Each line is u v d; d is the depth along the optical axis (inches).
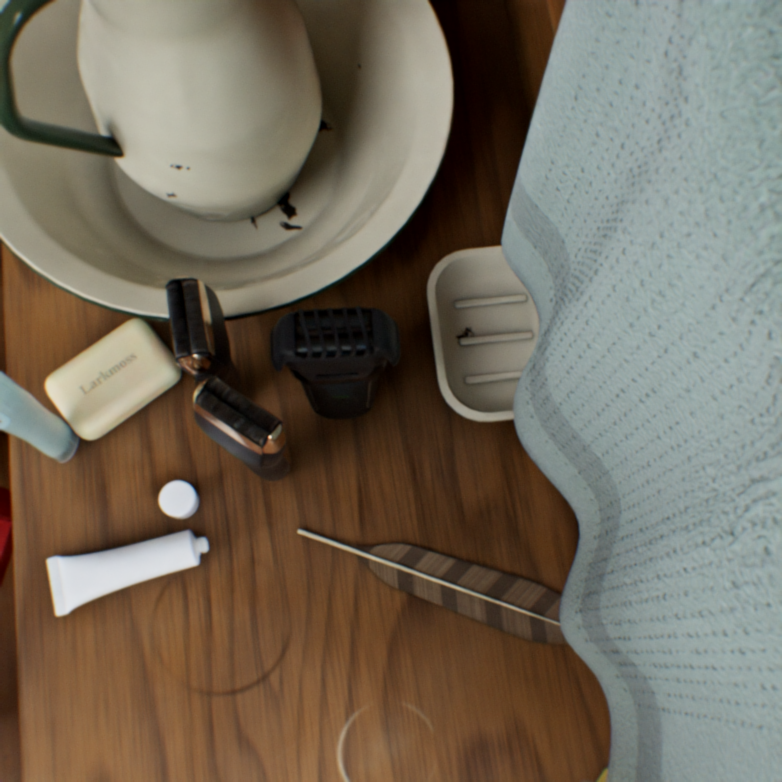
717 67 10.76
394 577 25.00
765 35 10.32
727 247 10.88
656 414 15.27
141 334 25.58
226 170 23.43
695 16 11.13
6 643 52.80
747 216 10.44
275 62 21.90
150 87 21.06
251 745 23.79
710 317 12.13
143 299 23.26
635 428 16.24
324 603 24.83
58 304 26.89
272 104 22.42
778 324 10.22
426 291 27.40
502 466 26.03
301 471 25.79
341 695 24.20
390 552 25.18
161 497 24.88
